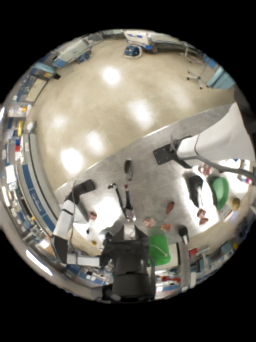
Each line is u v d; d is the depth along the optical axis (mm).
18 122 1952
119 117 1212
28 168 1451
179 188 363
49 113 1635
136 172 402
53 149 1745
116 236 149
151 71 866
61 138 1599
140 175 400
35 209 1246
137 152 384
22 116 2057
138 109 1118
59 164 1754
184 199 364
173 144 247
